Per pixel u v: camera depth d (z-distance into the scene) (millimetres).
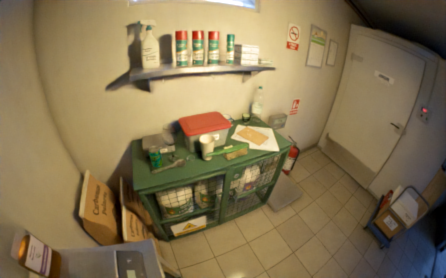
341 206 1457
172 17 756
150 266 393
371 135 1468
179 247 1173
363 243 969
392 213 770
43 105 590
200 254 1133
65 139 816
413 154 879
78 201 832
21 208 269
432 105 542
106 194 961
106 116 903
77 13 479
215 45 786
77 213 759
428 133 645
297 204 1567
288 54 1232
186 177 826
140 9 651
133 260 370
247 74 1126
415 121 827
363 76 1407
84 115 821
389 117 1169
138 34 733
